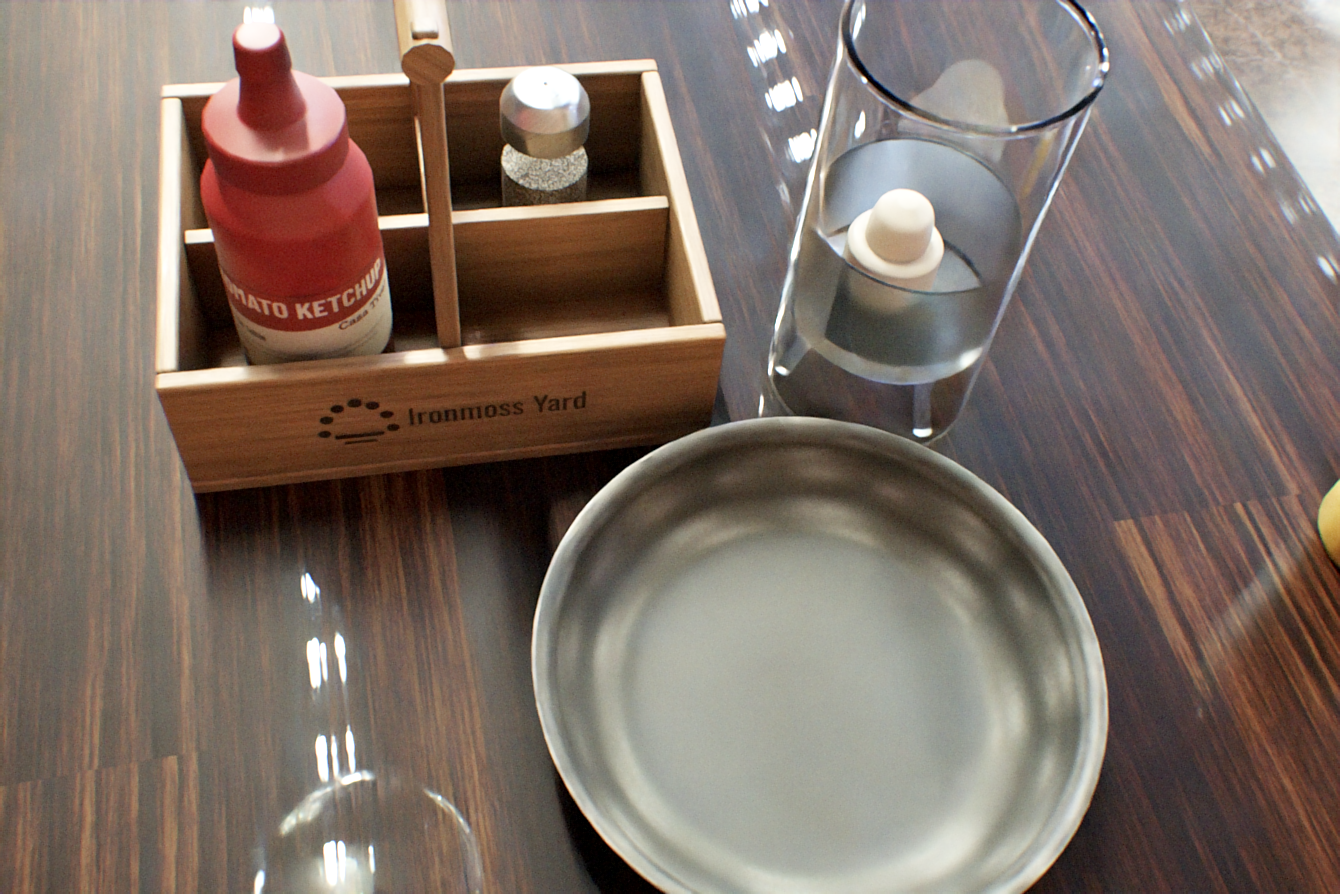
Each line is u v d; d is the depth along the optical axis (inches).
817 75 29.07
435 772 19.93
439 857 19.26
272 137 18.10
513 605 21.52
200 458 21.42
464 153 25.42
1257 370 25.44
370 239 19.90
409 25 16.39
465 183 26.08
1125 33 30.62
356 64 28.11
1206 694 21.63
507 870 19.23
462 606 21.45
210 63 27.77
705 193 26.88
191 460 21.42
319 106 18.52
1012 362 25.09
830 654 21.26
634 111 25.34
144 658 20.57
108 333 23.84
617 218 23.21
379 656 20.87
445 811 19.62
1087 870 19.90
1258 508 23.70
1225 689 21.71
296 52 28.16
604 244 23.67
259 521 22.01
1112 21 30.82
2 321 23.81
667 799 19.79
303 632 20.99
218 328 23.64
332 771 19.82
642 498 21.44
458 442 22.31
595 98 24.92
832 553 22.31
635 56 28.94
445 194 18.29
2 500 21.87
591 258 23.89
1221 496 23.78
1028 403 24.59
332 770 19.83
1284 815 20.62
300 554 21.73
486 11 29.36
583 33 29.22
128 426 22.82
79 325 23.89
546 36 29.07
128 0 28.60
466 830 19.49
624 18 29.59
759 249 26.16
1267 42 78.65
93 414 22.89
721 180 27.11
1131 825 20.33
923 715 20.86
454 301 20.03
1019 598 21.34
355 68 28.05
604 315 24.54
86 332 23.82
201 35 28.21
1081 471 23.84
